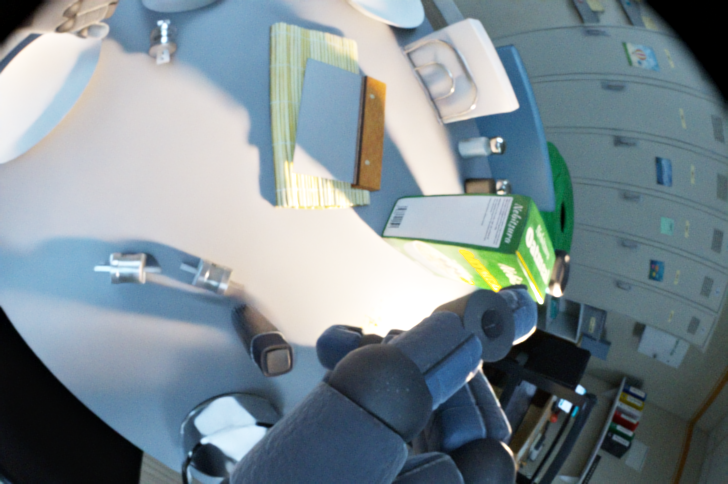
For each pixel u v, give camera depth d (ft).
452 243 0.832
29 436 0.474
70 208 0.488
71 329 0.592
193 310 0.830
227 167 0.738
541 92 2.631
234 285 0.820
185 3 0.323
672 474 2.747
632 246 3.012
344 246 1.067
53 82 0.225
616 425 4.652
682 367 3.257
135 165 0.572
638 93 1.113
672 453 3.138
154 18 0.322
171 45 0.403
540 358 5.902
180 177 0.669
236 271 0.873
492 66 0.666
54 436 0.614
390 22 0.687
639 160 1.947
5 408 0.401
